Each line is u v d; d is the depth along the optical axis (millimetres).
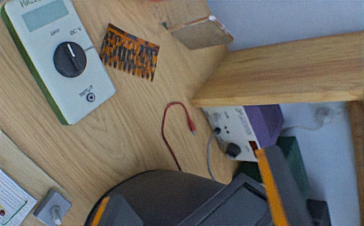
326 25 508
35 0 297
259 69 516
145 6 465
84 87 348
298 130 721
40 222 314
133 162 440
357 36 450
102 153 399
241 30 620
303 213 67
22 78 315
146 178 403
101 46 394
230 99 484
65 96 328
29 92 321
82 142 375
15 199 286
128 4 438
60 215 319
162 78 492
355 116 560
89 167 382
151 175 412
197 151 557
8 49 301
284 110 704
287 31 563
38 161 327
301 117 688
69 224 353
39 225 312
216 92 519
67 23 329
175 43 518
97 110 395
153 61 466
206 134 579
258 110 542
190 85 546
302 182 689
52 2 313
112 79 415
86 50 350
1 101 295
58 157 348
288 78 446
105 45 398
